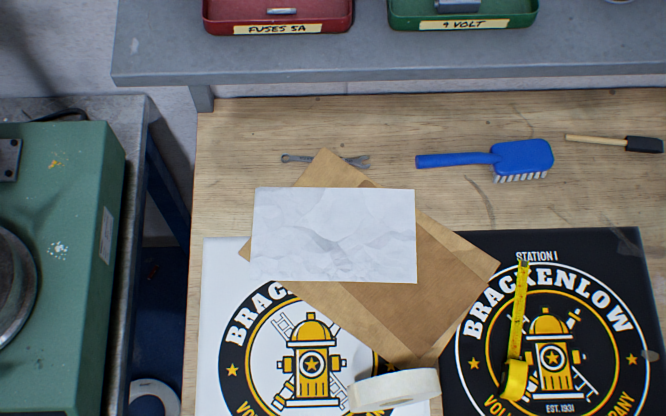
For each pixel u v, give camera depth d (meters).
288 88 1.249
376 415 1.034
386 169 1.195
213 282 1.116
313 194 1.174
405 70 0.734
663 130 1.223
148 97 1.264
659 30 0.748
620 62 0.733
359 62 0.733
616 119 1.232
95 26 1.073
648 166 1.195
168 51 0.740
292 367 1.062
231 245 1.141
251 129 1.227
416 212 1.161
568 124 1.229
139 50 0.741
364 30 0.750
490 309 1.097
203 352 1.072
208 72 0.730
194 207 1.169
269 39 0.746
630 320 1.089
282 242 1.140
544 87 1.268
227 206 1.169
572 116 1.235
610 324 1.087
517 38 0.745
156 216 1.790
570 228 1.150
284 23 0.726
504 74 0.746
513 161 1.156
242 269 1.125
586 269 1.122
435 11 0.756
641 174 1.190
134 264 1.131
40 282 0.967
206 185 1.185
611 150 1.208
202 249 1.139
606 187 1.180
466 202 1.170
